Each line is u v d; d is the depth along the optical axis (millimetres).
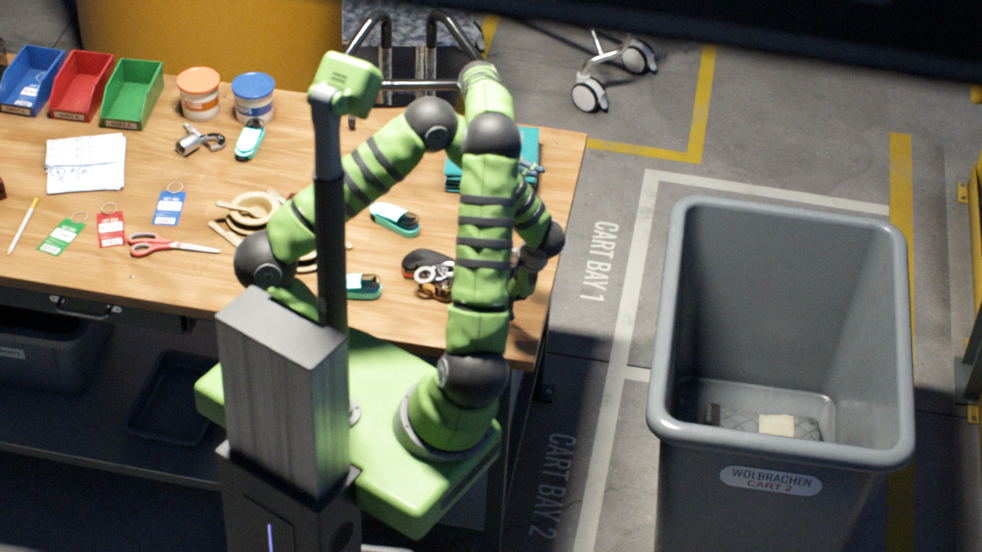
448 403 2841
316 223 2681
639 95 5575
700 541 3779
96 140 3876
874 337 3972
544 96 5550
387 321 3476
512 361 3411
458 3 881
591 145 5357
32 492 4195
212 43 5220
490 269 2780
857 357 4144
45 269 3560
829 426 4265
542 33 5833
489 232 2779
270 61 5337
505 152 2781
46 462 4273
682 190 5202
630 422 4454
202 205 3737
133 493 4208
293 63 5400
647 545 4141
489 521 3832
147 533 4112
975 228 4986
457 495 2943
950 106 5604
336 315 2807
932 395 4563
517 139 2793
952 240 5069
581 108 5488
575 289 4842
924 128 5502
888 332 3814
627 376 4583
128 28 5240
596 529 4174
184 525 4137
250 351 2708
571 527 4177
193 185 3789
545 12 874
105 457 3980
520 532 4160
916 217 5146
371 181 2954
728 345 4300
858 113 5549
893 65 853
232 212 3669
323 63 2563
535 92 5565
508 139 2778
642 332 4716
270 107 3951
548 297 3548
